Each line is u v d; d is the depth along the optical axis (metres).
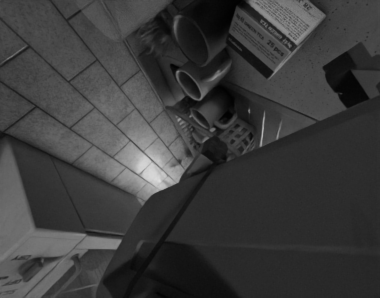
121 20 0.478
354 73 0.068
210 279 0.056
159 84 0.666
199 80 0.316
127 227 0.571
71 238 0.359
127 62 0.557
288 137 0.061
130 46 0.529
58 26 0.410
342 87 0.074
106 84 0.549
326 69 0.079
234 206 0.062
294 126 0.353
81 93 0.516
